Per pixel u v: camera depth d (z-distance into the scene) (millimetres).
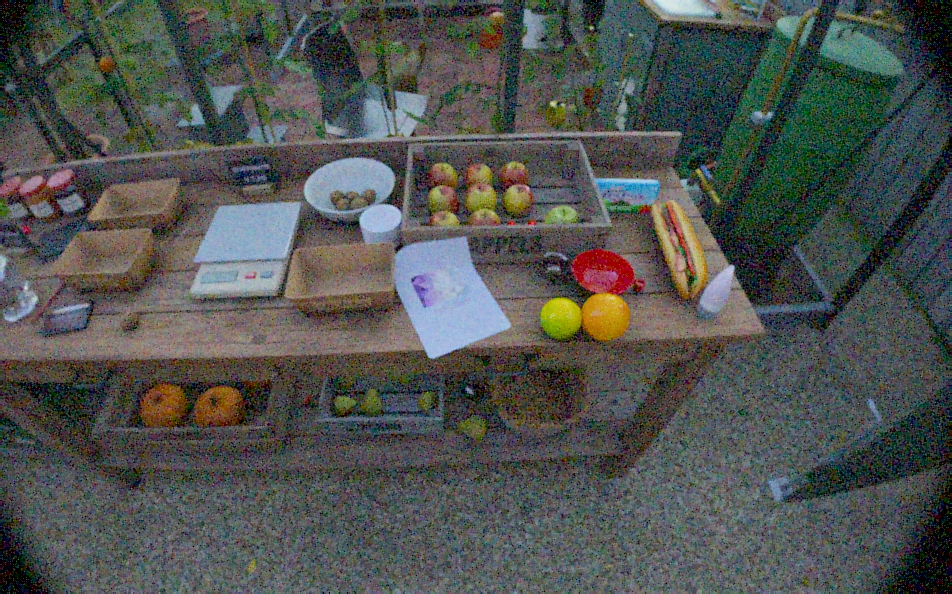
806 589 1233
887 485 1424
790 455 1529
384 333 816
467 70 3525
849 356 1791
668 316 840
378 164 1062
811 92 1299
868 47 1251
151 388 1422
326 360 803
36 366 787
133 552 1310
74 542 1314
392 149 1085
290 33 3802
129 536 1347
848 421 1599
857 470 1167
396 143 1074
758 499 1430
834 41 1253
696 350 907
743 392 1701
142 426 1342
